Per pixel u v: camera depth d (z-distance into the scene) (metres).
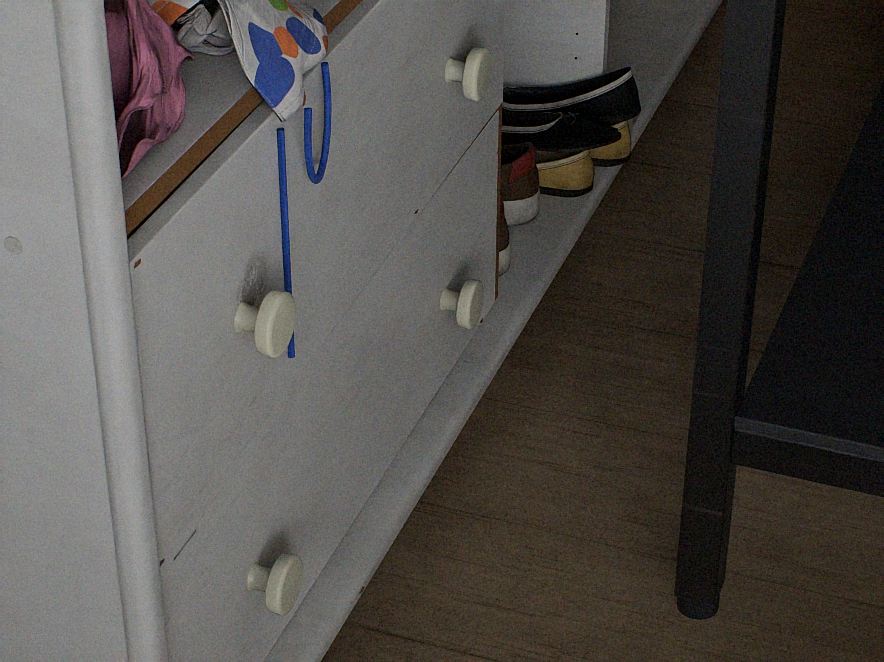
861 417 1.632
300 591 1.643
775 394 1.660
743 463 1.654
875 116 2.104
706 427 1.648
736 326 1.585
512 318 2.039
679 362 2.114
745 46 1.455
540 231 2.191
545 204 2.244
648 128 2.584
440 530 1.869
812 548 1.848
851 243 1.875
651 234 2.348
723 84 1.478
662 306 2.210
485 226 1.966
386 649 1.728
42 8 1.088
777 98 2.661
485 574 1.815
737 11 1.443
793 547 1.849
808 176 2.472
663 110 2.629
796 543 1.854
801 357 1.708
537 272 2.116
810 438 1.616
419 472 1.815
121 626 1.337
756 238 1.555
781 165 2.497
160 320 1.268
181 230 1.272
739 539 1.859
